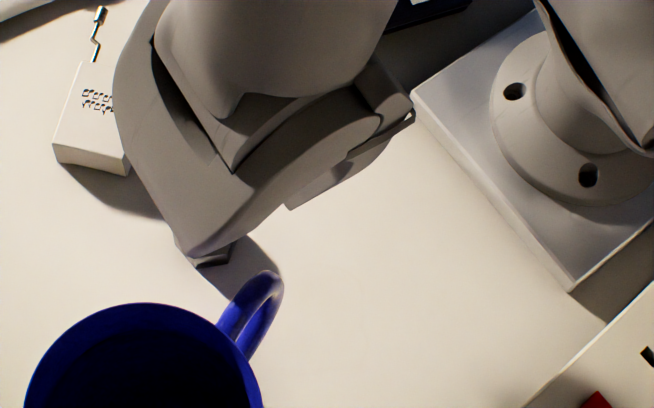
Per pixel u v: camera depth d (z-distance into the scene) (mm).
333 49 304
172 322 422
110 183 559
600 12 450
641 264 557
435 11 584
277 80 319
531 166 544
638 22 437
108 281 538
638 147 471
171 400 510
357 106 353
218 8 299
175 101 385
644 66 441
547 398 493
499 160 557
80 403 477
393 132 386
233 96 333
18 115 571
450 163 574
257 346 493
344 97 352
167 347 478
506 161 557
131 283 538
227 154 356
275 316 488
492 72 577
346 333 534
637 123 453
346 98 352
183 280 540
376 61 356
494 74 577
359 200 563
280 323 534
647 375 499
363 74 351
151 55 379
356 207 561
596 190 540
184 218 402
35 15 597
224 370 477
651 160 545
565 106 514
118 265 541
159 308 413
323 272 546
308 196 436
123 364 484
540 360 534
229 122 348
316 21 286
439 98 569
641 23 437
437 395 524
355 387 524
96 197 555
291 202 454
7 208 550
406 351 532
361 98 358
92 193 556
